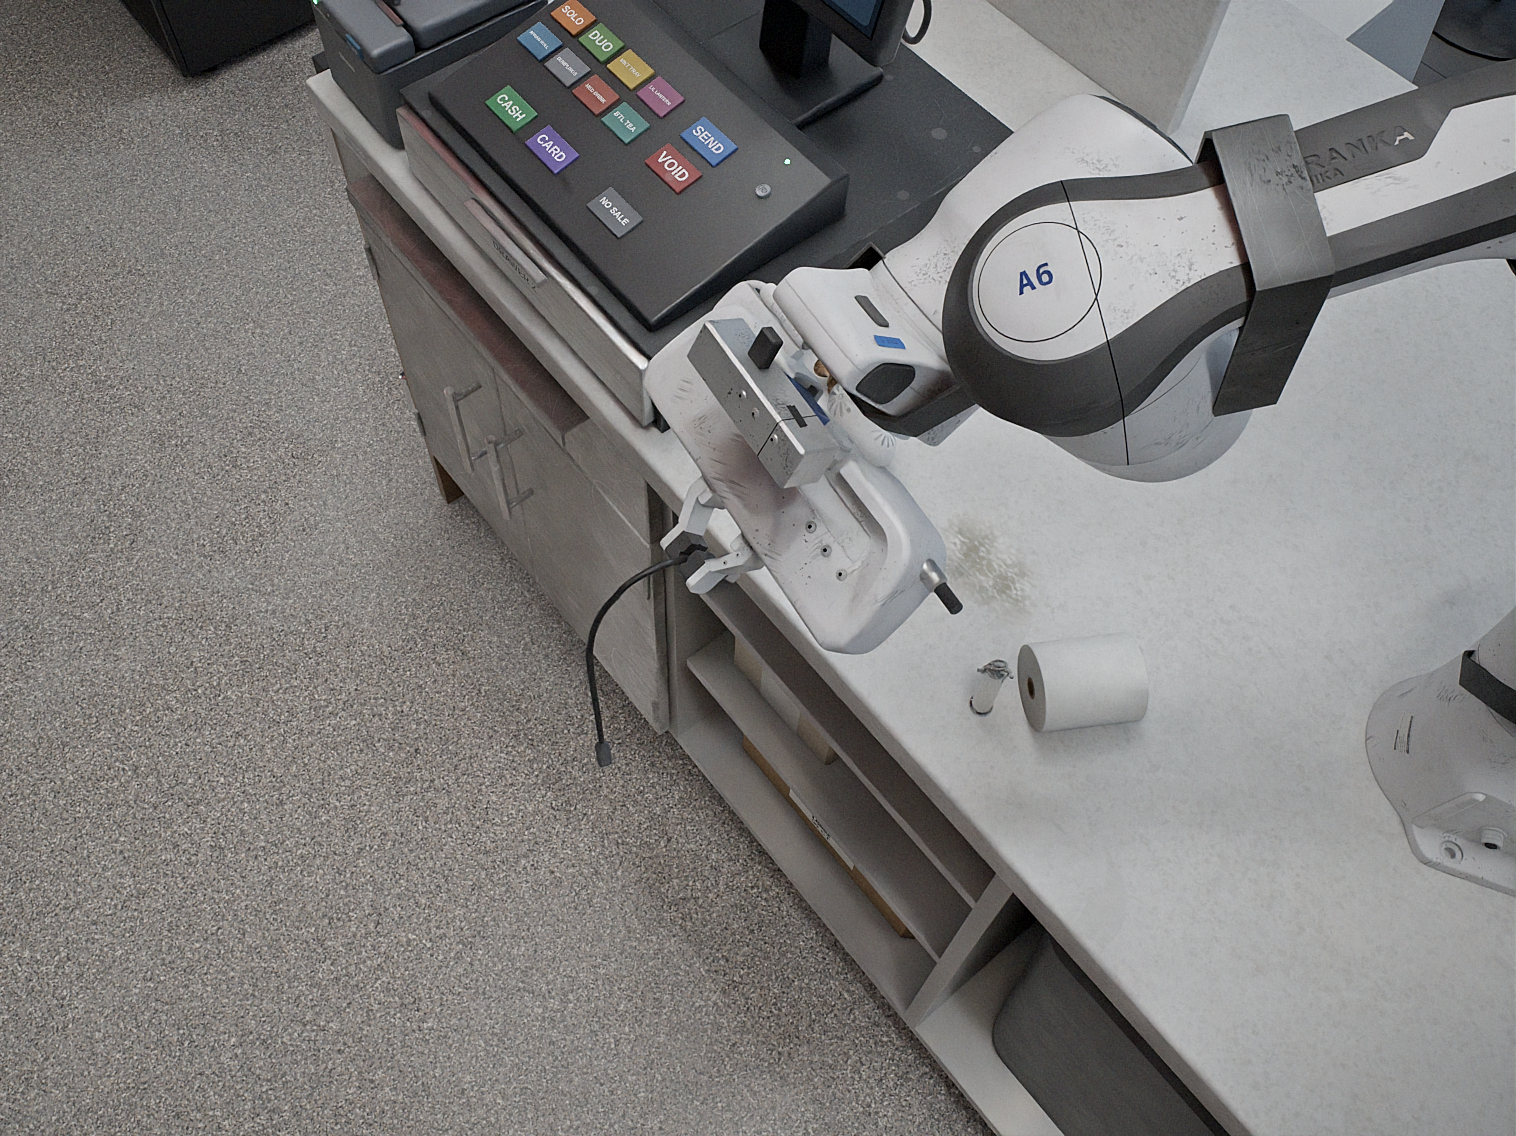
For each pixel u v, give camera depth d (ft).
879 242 3.991
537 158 3.996
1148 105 4.614
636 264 3.785
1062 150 2.042
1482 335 4.175
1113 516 3.829
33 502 7.139
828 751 4.967
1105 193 1.727
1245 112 4.686
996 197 2.078
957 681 3.561
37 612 6.800
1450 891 3.276
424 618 6.790
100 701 6.550
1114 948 3.203
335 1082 5.657
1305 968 3.181
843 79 4.193
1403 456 3.939
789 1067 5.693
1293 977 3.170
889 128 4.146
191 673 6.629
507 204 3.986
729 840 6.202
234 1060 5.700
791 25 4.082
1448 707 3.176
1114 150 2.015
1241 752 3.461
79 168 8.415
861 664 3.586
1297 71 4.796
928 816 4.256
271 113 8.676
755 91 4.166
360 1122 5.577
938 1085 5.659
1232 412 1.913
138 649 6.695
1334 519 3.826
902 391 2.100
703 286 3.731
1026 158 2.071
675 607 4.889
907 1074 5.681
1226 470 3.911
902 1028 5.776
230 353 7.662
